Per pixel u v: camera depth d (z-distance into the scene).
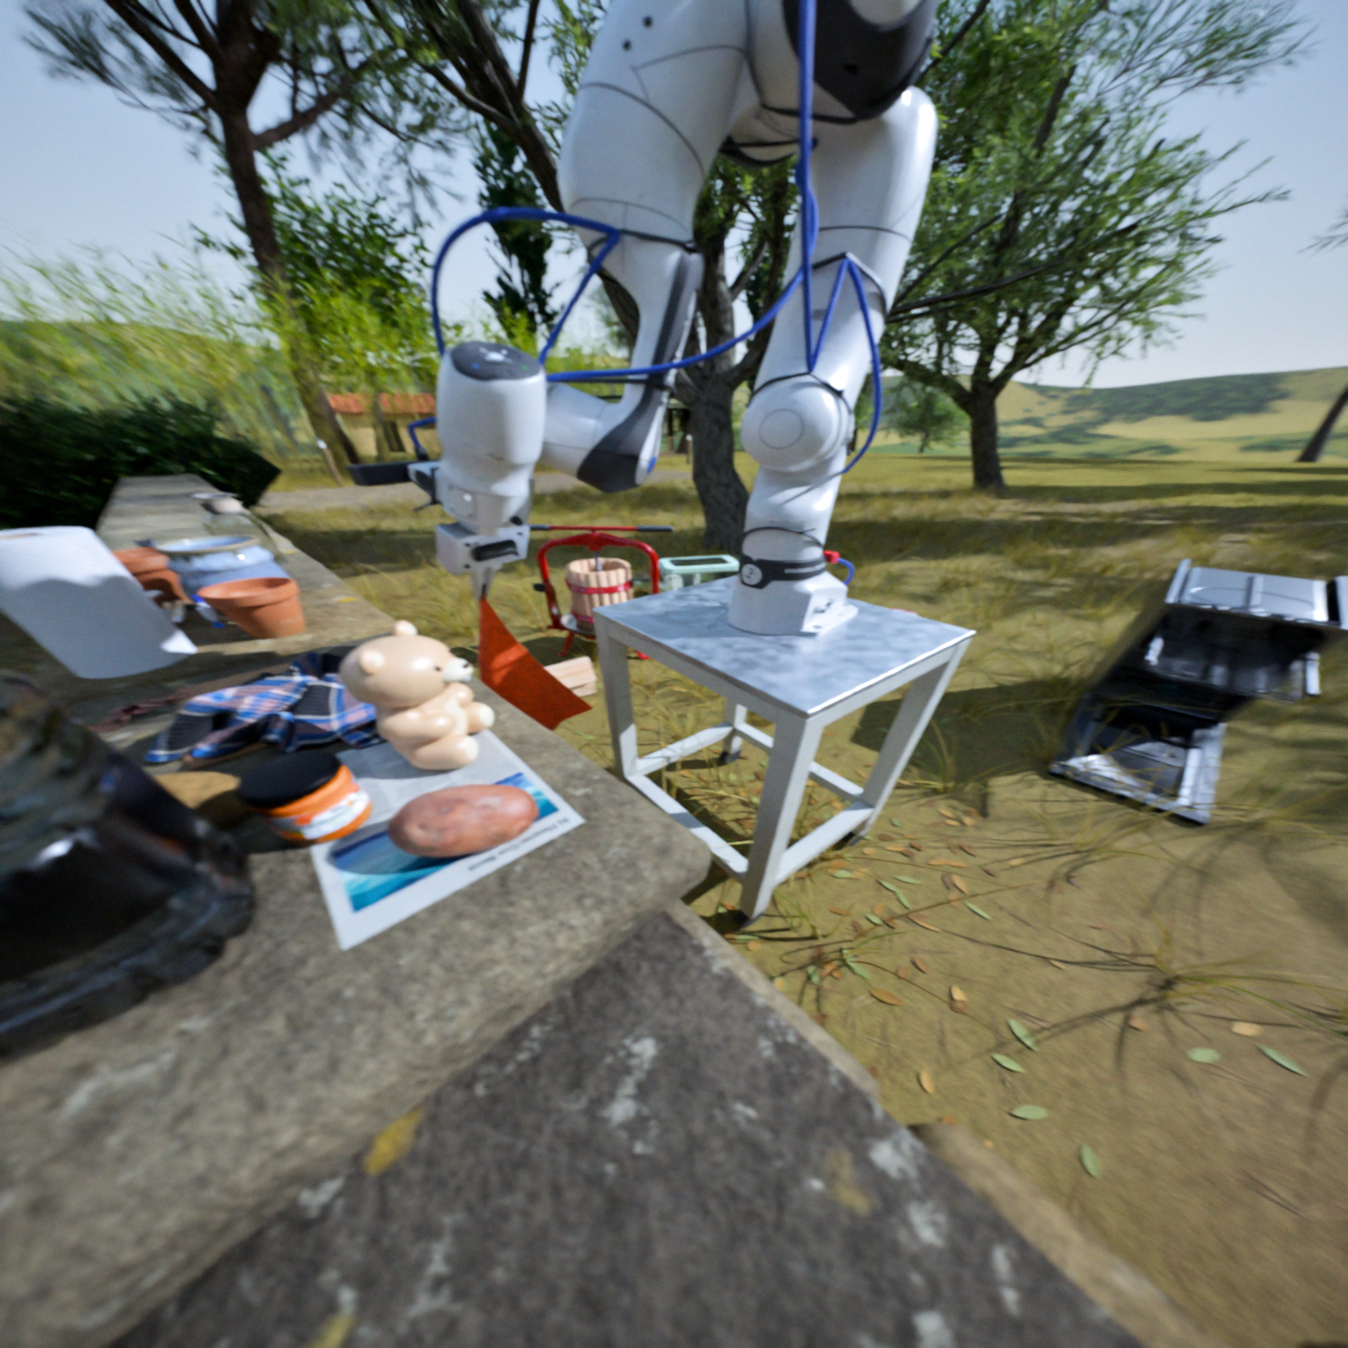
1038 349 5.232
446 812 0.341
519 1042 0.304
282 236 12.151
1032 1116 0.666
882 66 0.317
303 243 11.650
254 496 4.182
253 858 0.362
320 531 4.332
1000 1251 0.226
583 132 0.336
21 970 0.216
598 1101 0.277
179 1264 0.199
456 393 0.363
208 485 3.005
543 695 0.751
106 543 1.417
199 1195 0.202
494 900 0.328
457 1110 0.274
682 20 0.304
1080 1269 0.228
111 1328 0.190
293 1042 0.252
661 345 0.410
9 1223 0.195
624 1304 0.213
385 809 0.407
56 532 0.573
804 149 0.294
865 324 0.427
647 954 0.355
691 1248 0.227
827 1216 0.236
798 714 0.513
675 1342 0.204
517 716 0.540
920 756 1.403
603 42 0.316
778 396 0.454
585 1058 0.296
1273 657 1.158
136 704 0.569
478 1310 0.211
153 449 3.551
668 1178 0.248
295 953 0.295
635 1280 0.219
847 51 0.307
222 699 0.490
